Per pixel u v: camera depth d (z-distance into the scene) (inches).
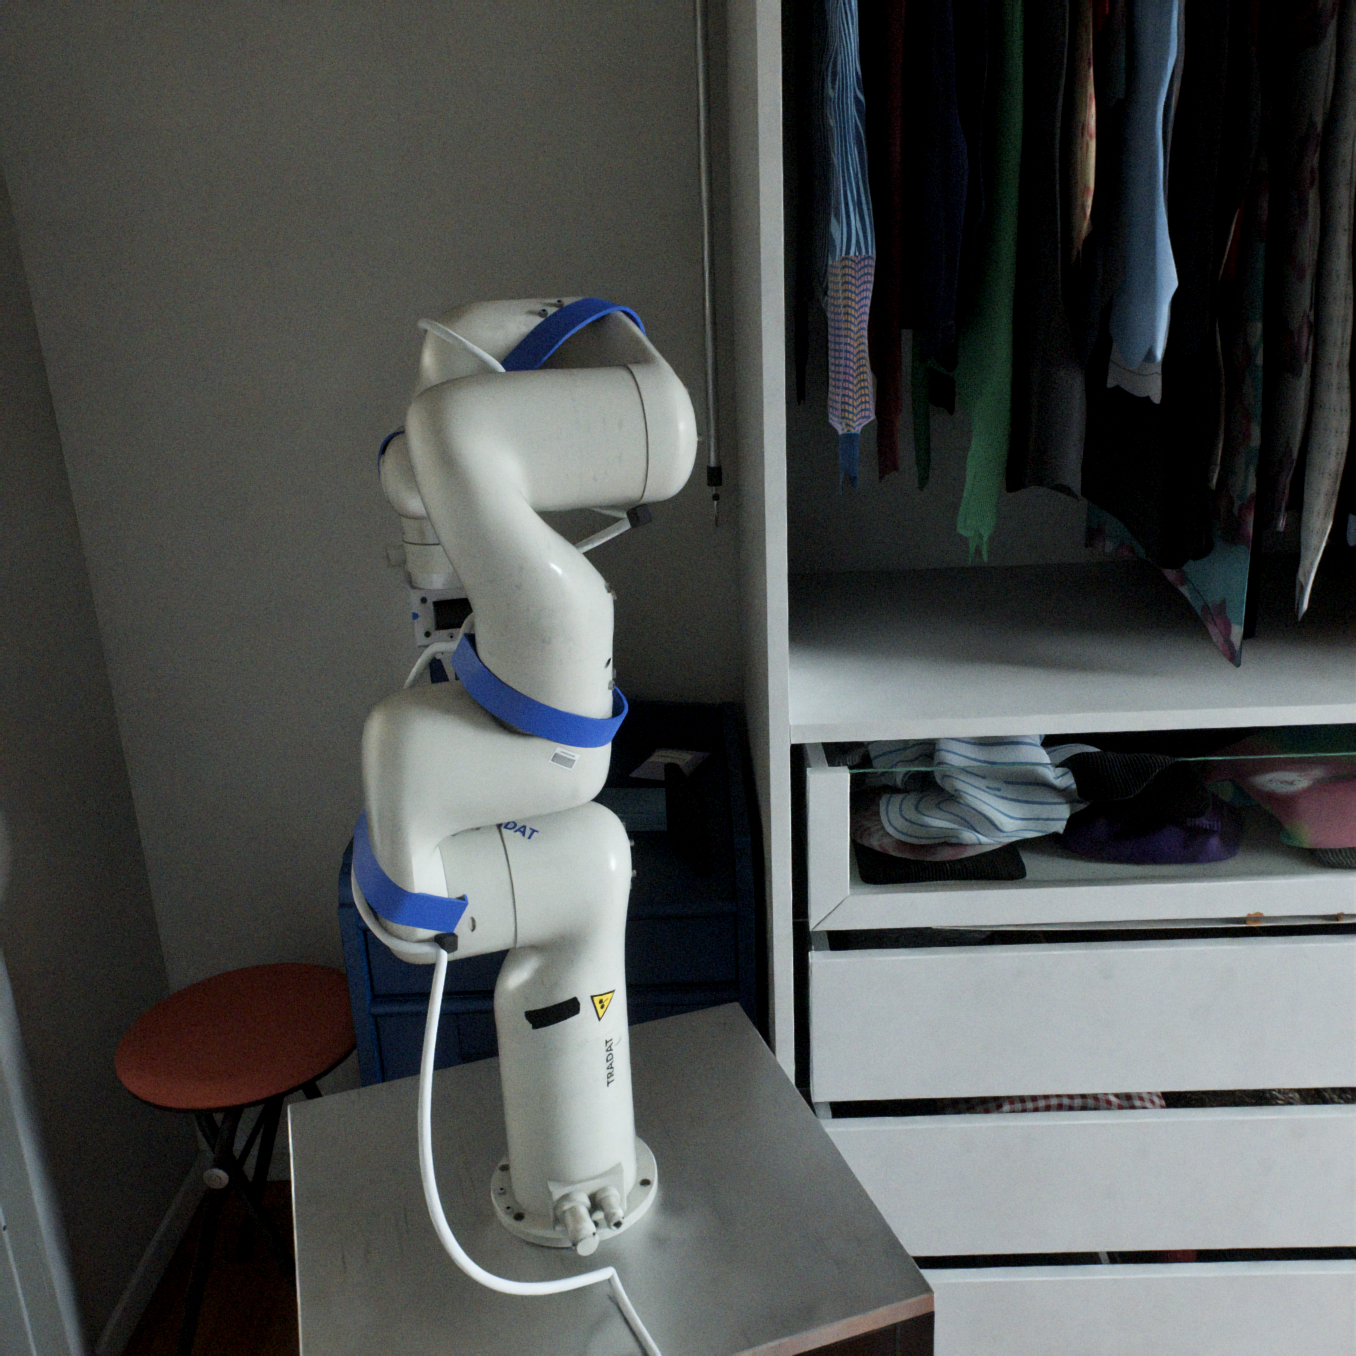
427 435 27.80
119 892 68.24
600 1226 35.78
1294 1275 51.95
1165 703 44.78
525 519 27.82
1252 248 44.34
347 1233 36.51
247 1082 56.31
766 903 50.84
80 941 63.89
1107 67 41.69
